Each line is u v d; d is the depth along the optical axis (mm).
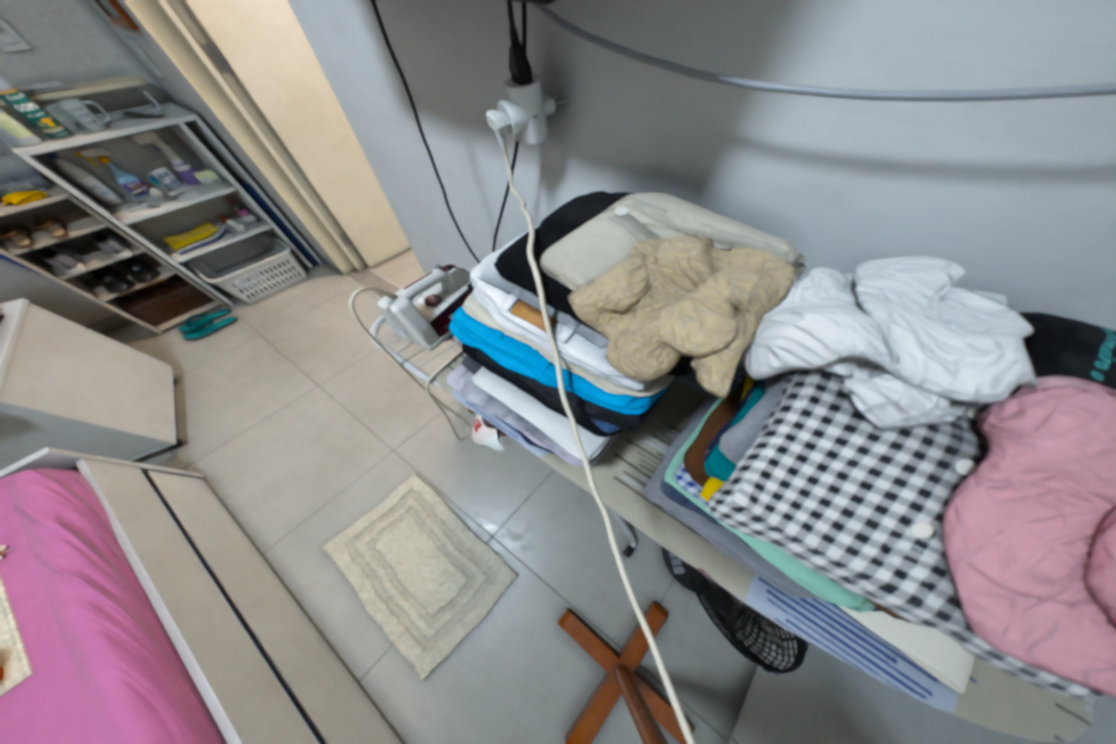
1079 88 200
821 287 258
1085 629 173
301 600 1095
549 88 447
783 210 390
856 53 274
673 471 408
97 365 1249
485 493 1306
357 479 1336
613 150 458
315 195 1710
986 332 206
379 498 1292
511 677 986
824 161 336
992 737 491
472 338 432
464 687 972
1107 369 210
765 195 390
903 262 269
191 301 1836
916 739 559
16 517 808
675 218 332
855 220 357
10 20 1150
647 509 513
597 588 1121
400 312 603
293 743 709
